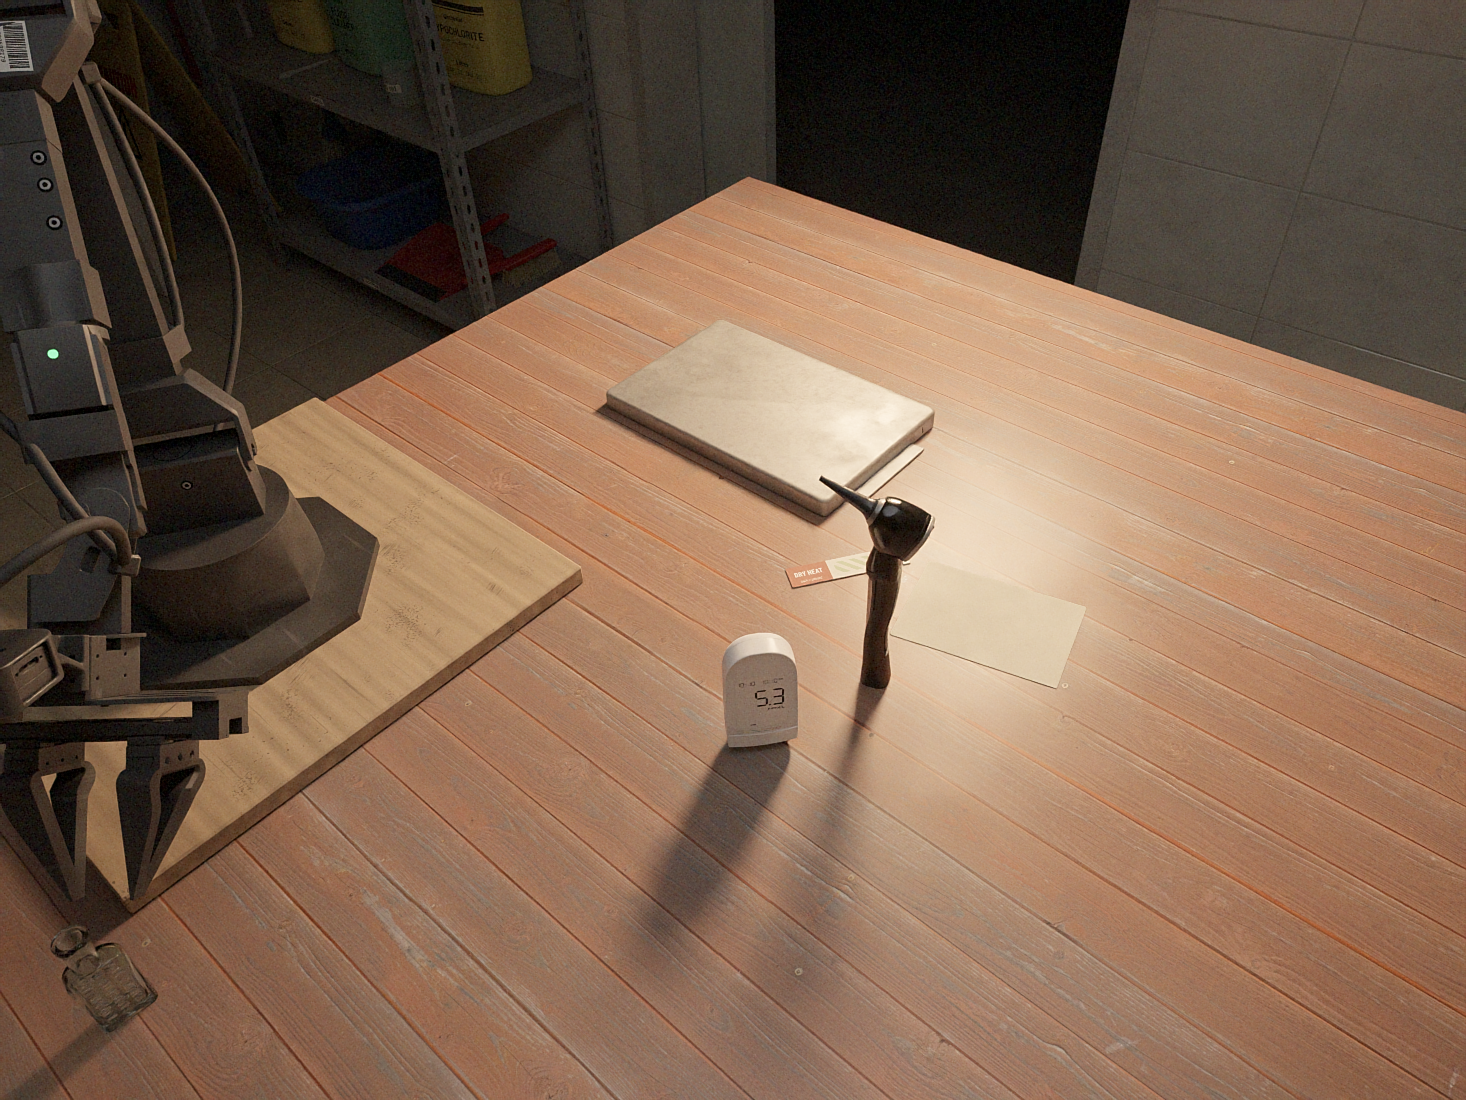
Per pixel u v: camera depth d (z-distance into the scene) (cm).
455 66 234.0
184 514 79.8
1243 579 86.7
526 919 67.7
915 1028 61.9
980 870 68.9
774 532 93.0
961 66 389.7
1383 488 94.0
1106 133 169.5
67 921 69.0
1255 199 160.5
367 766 76.7
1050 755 75.1
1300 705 77.4
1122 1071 59.8
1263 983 63.1
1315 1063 59.8
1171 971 63.7
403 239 282.4
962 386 107.6
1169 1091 59.0
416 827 72.9
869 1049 61.1
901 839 70.7
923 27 421.0
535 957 65.8
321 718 77.7
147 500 78.3
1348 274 157.8
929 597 86.5
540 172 267.9
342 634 83.7
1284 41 147.4
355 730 76.9
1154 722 76.8
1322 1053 60.2
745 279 124.8
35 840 60.8
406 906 68.7
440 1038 62.5
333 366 262.3
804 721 78.0
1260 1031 61.1
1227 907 66.5
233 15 323.8
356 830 72.9
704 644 83.8
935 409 105.0
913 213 308.8
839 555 90.5
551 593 86.8
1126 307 117.0
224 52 259.9
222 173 326.3
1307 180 154.7
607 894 68.7
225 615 80.8
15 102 61.3
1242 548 89.3
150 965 66.6
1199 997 62.6
